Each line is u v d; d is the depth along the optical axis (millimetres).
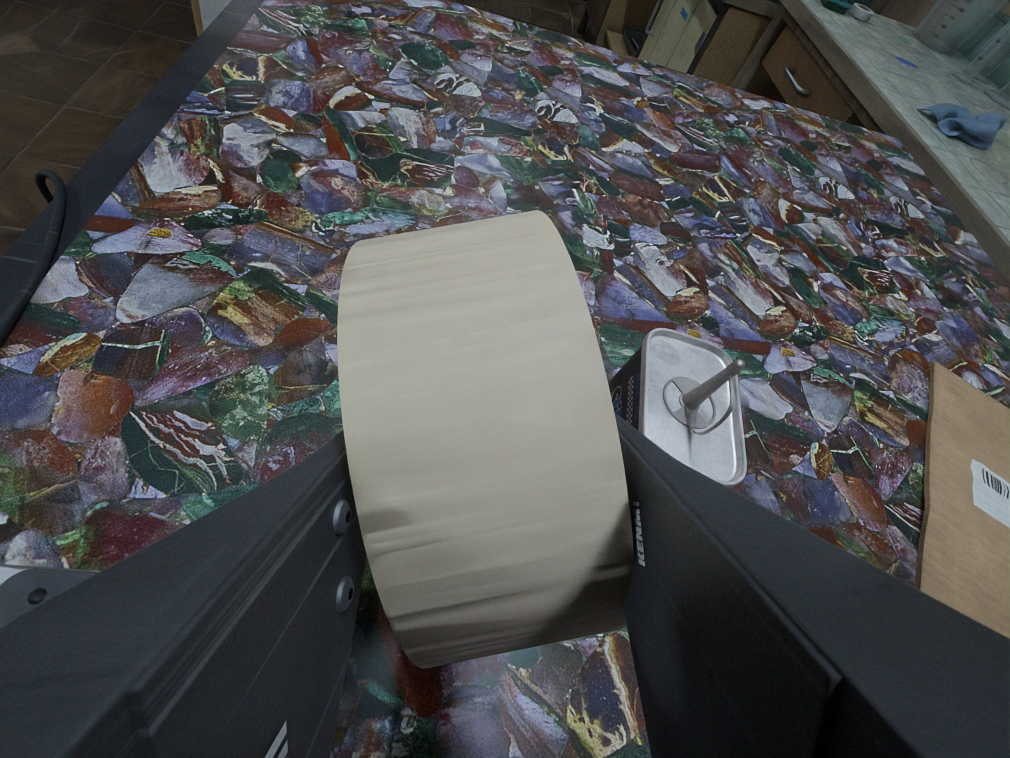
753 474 313
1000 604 300
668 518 69
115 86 1608
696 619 61
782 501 307
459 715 204
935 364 423
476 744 200
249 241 313
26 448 218
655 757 75
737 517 61
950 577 302
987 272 555
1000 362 459
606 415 78
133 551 207
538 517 79
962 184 743
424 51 506
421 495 77
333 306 302
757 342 385
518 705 212
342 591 79
